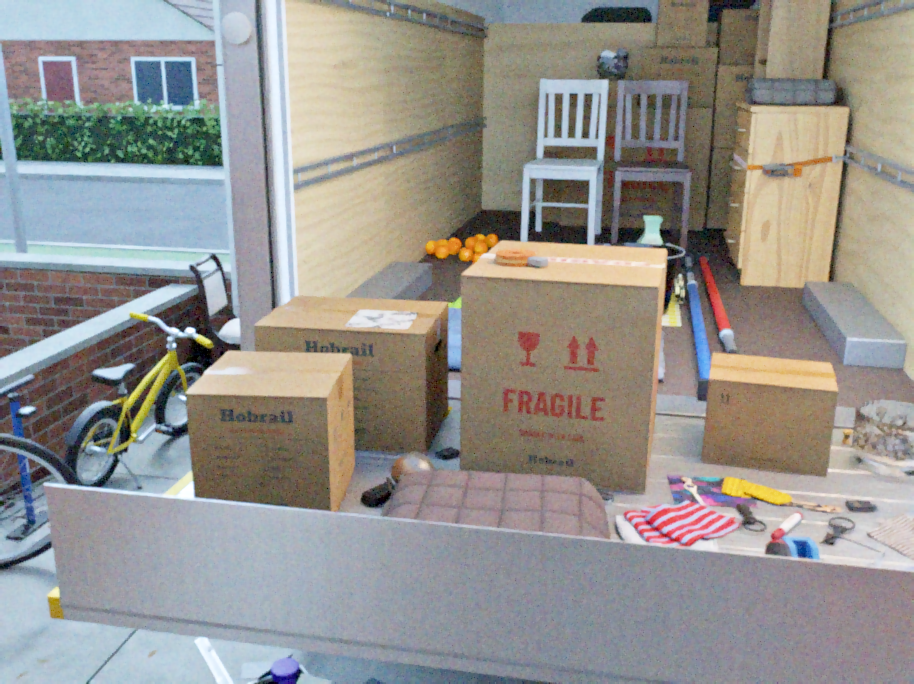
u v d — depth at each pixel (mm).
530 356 2151
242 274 2741
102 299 5813
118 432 4228
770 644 1462
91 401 4621
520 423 2205
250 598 1630
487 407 2215
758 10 5641
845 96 4309
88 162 18491
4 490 4014
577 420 2166
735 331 3560
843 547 1941
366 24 3709
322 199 3327
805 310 3885
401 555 1546
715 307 3723
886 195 3476
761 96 4224
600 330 2092
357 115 3668
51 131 18455
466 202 6062
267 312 2760
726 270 4662
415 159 4641
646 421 2127
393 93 4165
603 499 2124
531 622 1534
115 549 1657
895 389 2918
